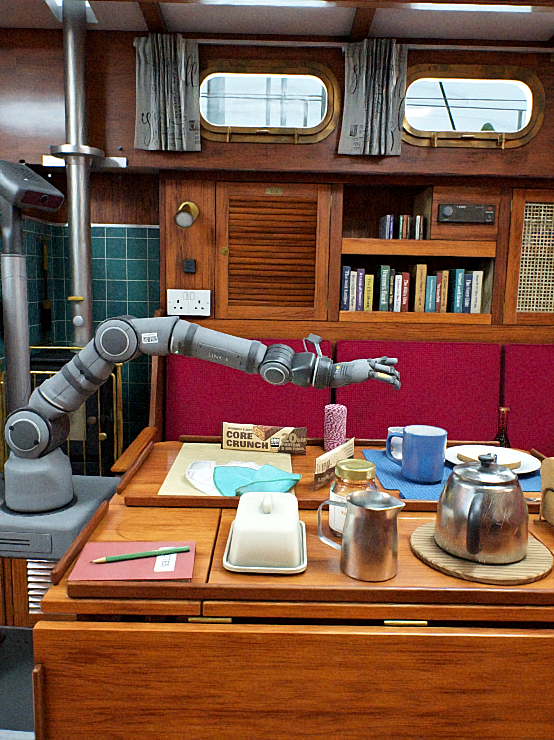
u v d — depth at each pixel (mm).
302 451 1302
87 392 1196
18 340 1361
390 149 1860
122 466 1534
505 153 1928
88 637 690
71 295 1881
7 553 1175
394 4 1589
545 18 1755
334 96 1894
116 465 1540
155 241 2164
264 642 692
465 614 714
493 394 2089
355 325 2126
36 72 1884
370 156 1927
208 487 1081
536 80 1891
